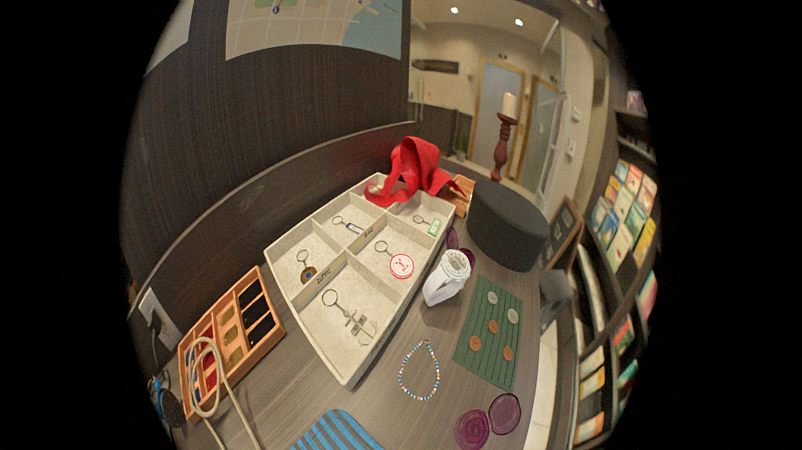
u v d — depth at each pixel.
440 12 2.258
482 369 0.160
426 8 2.222
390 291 0.225
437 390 0.152
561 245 0.826
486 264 0.290
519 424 0.092
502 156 0.379
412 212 0.396
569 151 0.777
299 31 0.196
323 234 0.304
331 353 0.175
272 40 0.162
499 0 1.082
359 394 0.149
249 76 0.160
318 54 0.257
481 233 0.307
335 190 0.393
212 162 0.153
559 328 0.810
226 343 0.135
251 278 0.226
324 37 0.246
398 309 0.197
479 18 1.935
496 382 0.143
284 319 0.200
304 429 0.107
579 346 0.438
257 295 0.211
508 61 2.215
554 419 0.329
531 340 0.169
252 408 0.098
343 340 0.189
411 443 0.110
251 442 0.065
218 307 0.162
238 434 0.061
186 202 0.115
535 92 2.070
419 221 0.372
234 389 0.101
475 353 0.175
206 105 0.106
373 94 0.438
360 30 0.304
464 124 3.637
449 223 0.342
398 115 0.572
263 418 0.096
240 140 0.193
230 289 0.187
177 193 0.092
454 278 0.200
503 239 0.264
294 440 0.093
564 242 0.786
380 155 0.496
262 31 0.135
